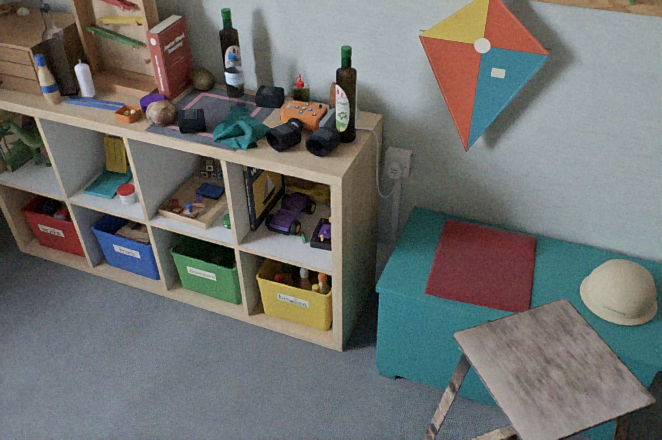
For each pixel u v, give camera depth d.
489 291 1.815
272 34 1.971
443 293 1.813
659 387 2.084
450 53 1.730
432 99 1.898
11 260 2.596
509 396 1.159
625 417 1.185
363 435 1.960
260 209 2.120
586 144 1.799
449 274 1.871
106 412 2.034
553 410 1.135
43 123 2.079
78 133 2.245
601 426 1.855
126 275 2.470
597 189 1.873
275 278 2.208
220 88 2.117
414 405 2.041
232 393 2.084
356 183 1.866
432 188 2.103
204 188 2.281
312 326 2.246
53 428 1.991
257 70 2.078
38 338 2.275
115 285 2.477
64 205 2.552
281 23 1.934
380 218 2.275
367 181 1.982
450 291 1.817
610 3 1.533
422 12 1.743
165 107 1.907
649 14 1.515
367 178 1.973
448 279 1.854
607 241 1.971
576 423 1.114
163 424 1.998
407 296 1.814
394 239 2.289
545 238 1.998
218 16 2.006
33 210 2.548
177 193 2.258
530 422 1.117
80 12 2.048
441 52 1.738
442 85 1.799
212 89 2.110
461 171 2.018
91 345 2.247
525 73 1.684
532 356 1.228
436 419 1.473
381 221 2.283
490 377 1.192
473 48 1.696
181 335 2.278
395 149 2.048
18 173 2.402
